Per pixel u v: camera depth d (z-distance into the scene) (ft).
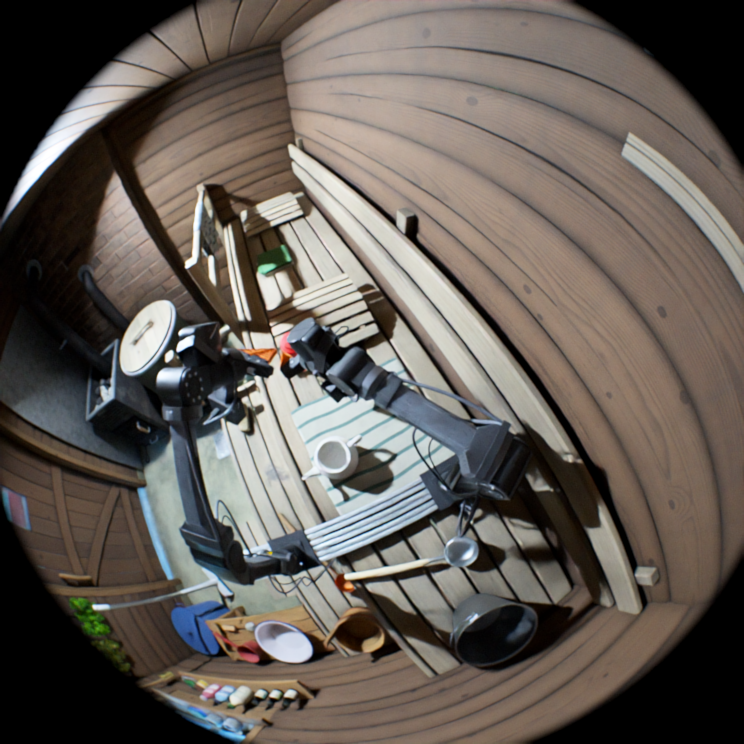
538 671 0.738
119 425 4.137
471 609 1.533
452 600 1.863
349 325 3.092
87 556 1.497
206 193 3.683
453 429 1.168
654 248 0.562
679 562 0.453
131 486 4.492
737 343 0.272
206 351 1.109
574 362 1.285
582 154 0.623
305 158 3.350
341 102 1.869
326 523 2.208
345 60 1.293
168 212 3.565
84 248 2.321
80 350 3.090
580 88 0.375
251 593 3.983
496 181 1.176
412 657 1.499
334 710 0.849
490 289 1.721
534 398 1.509
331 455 2.590
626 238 0.671
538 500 2.165
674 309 0.573
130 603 1.245
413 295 2.465
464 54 0.628
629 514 1.018
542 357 1.525
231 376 1.325
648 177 0.418
